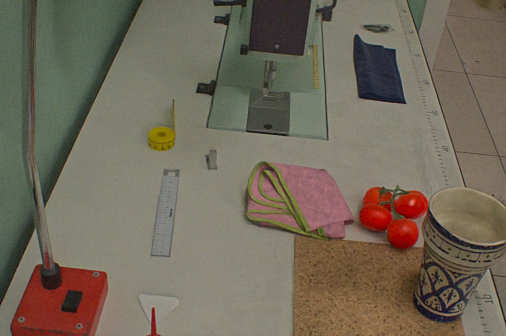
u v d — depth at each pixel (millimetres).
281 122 1010
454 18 3266
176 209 841
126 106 1018
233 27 1254
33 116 565
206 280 751
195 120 1003
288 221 820
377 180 922
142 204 843
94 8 1037
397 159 966
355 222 849
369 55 1206
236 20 1279
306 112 1038
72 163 897
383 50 1234
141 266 759
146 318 701
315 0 916
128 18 1306
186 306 719
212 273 760
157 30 1228
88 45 1027
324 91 1100
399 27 1326
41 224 629
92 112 998
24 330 640
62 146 944
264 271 769
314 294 743
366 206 821
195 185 882
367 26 1315
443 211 710
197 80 1096
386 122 1042
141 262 764
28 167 586
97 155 916
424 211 814
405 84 1143
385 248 811
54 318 651
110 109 1008
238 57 1161
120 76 1087
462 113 2551
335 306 731
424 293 714
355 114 1053
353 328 709
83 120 1046
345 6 1385
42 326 642
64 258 759
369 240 825
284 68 1144
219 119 1003
